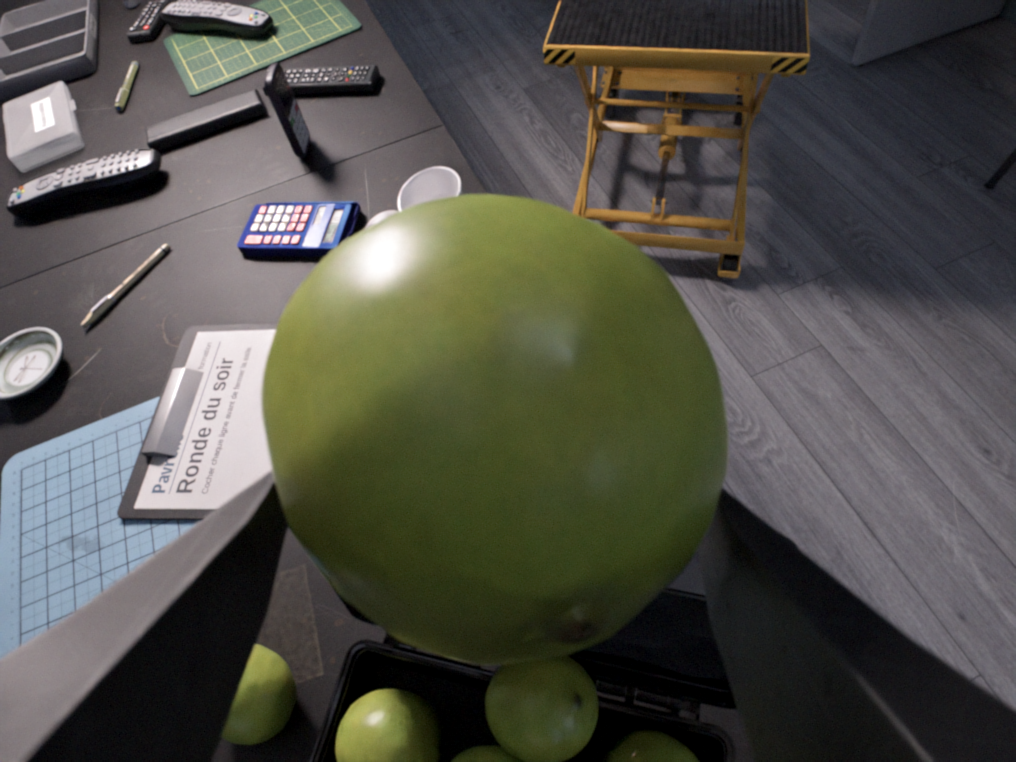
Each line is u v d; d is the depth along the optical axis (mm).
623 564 74
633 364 76
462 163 862
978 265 1592
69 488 646
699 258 1698
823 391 1448
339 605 558
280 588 572
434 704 491
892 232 1679
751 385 1476
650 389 77
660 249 1730
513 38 2370
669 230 1764
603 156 1958
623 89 2131
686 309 90
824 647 72
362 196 847
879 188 1770
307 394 79
